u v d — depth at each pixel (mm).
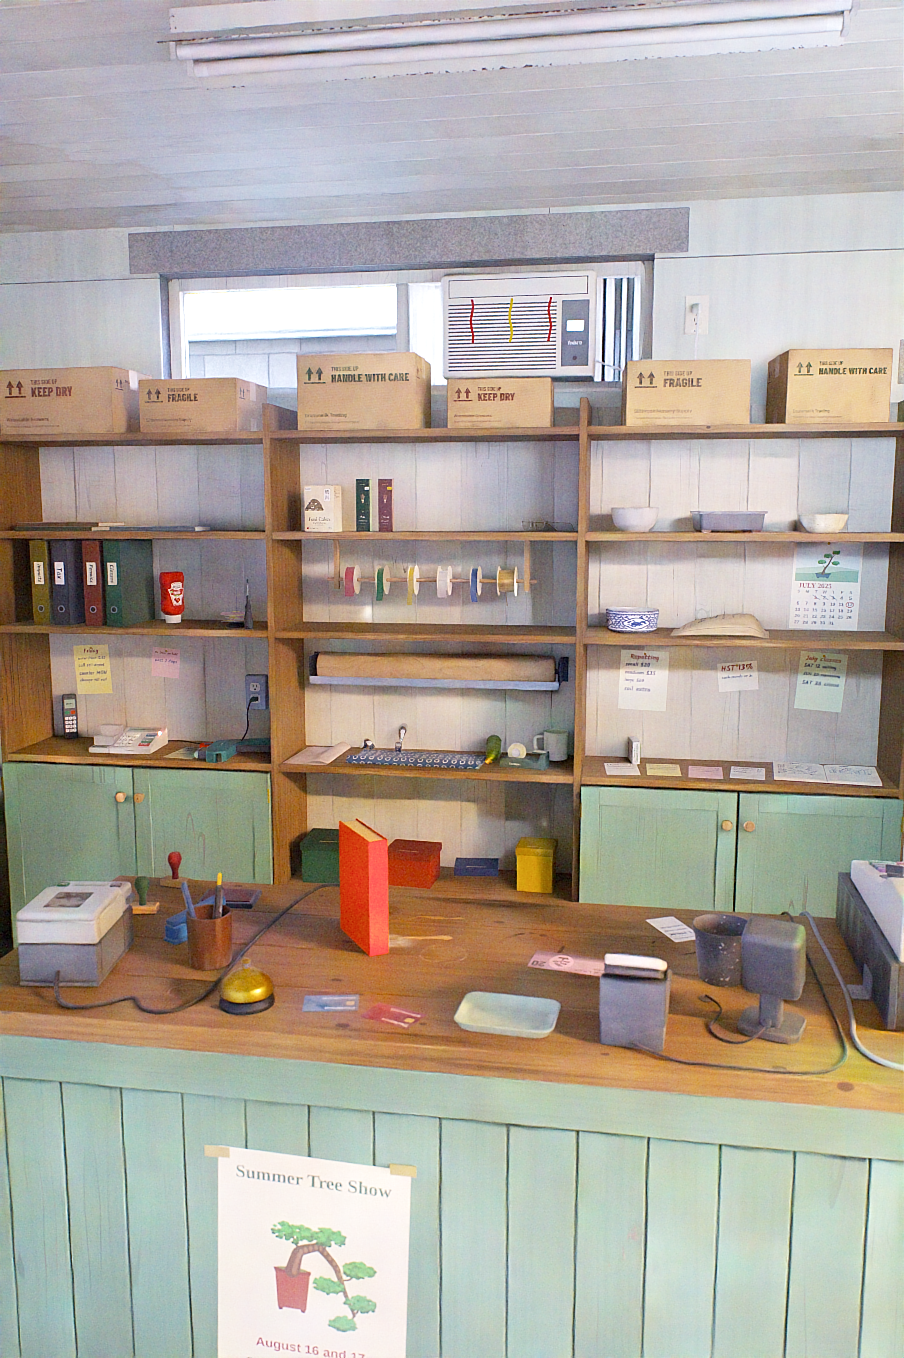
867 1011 1661
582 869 3228
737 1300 1543
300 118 2550
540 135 2667
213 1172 1657
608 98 2428
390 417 3175
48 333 3632
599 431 3058
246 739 3568
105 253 3559
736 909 3167
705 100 2440
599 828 3207
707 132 2646
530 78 2316
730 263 3240
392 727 3593
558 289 3278
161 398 3287
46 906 1750
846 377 2951
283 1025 1617
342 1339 1661
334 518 3301
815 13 1905
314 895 2164
